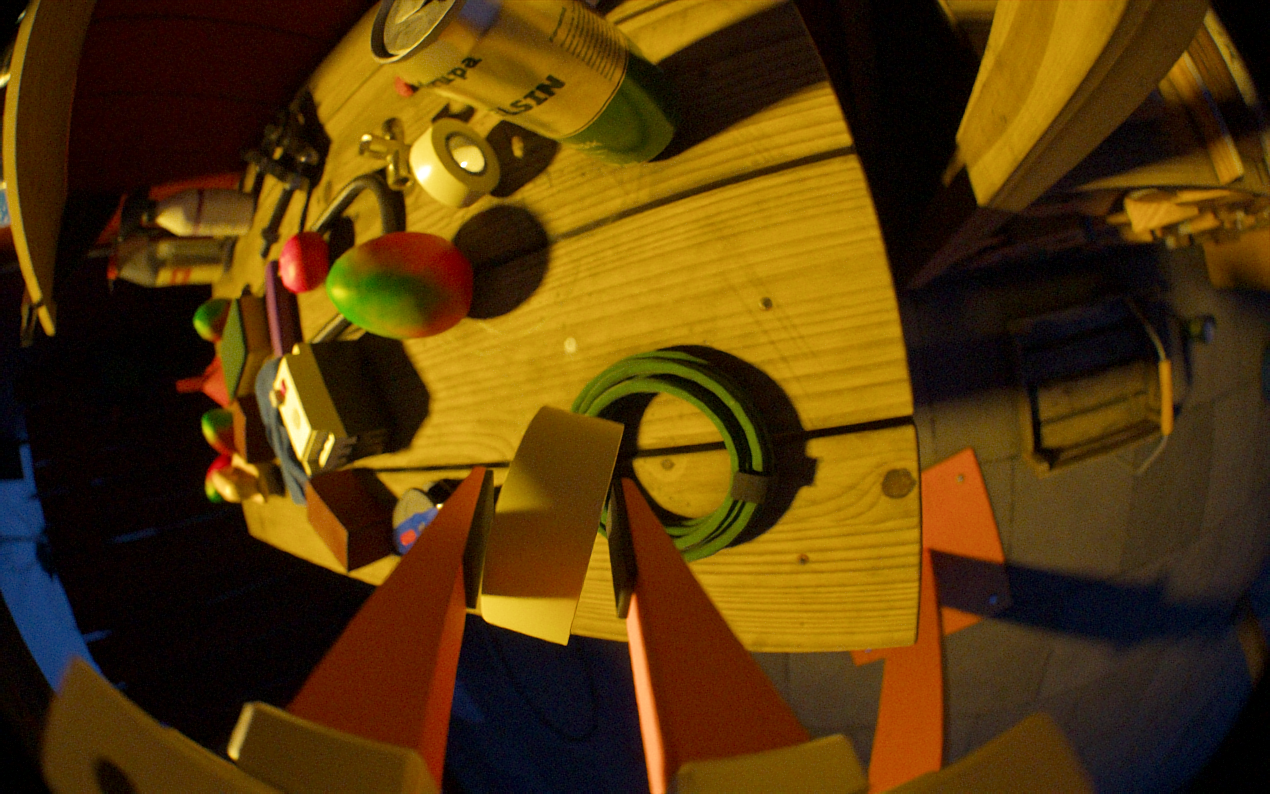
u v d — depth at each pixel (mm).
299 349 316
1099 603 644
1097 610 645
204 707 1049
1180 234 307
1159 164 118
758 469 201
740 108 200
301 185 378
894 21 362
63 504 720
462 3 94
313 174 401
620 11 221
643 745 1393
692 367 212
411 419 340
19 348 423
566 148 249
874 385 189
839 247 189
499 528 86
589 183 244
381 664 52
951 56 255
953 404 870
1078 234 338
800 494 210
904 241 884
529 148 261
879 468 191
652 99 178
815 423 204
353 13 354
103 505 933
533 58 123
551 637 93
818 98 181
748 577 227
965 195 226
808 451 207
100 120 215
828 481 203
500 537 86
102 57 128
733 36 194
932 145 437
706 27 200
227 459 578
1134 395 596
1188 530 455
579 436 100
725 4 192
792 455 210
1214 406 405
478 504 95
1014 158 131
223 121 416
